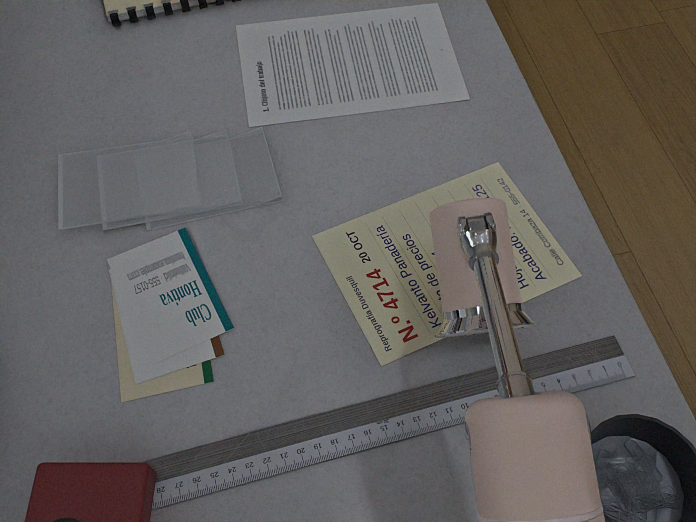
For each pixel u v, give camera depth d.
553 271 0.482
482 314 0.406
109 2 0.601
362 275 0.479
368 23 0.602
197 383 0.440
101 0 0.615
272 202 0.509
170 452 0.419
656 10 1.928
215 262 0.485
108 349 0.452
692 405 1.374
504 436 0.286
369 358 0.450
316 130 0.544
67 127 0.544
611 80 1.800
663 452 0.407
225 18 0.605
